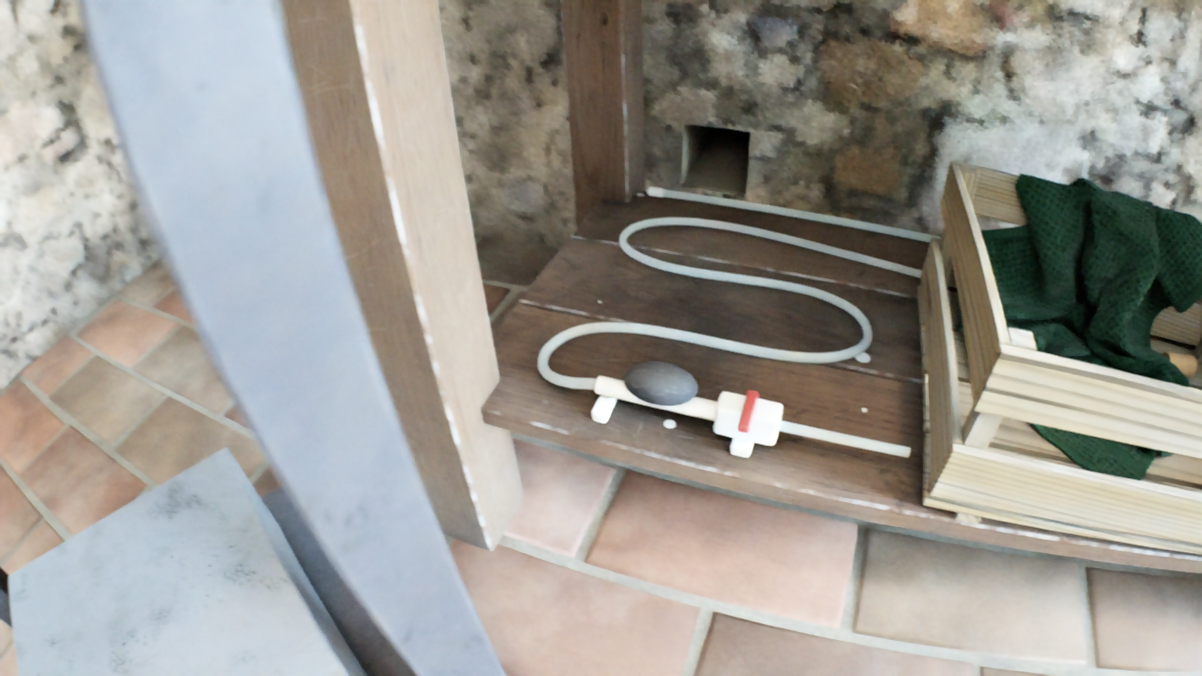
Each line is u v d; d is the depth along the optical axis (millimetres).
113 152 1007
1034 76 596
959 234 446
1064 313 496
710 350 560
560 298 640
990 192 505
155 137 68
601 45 688
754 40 738
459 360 471
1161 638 394
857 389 504
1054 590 478
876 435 461
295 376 100
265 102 77
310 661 271
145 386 831
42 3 750
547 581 570
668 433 483
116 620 277
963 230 433
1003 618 470
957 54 630
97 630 269
